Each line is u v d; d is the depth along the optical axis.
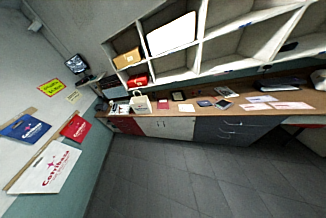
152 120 1.051
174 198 0.914
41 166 0.796
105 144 1.639
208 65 0.731
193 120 0.835
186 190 0.922
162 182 1.043
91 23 0.830
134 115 1.102
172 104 0.982
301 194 0.675
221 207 0.769
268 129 0.670
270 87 0.685
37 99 0.897
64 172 0.943
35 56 0.953
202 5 0.428
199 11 0.463
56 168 0.889
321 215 0.598
